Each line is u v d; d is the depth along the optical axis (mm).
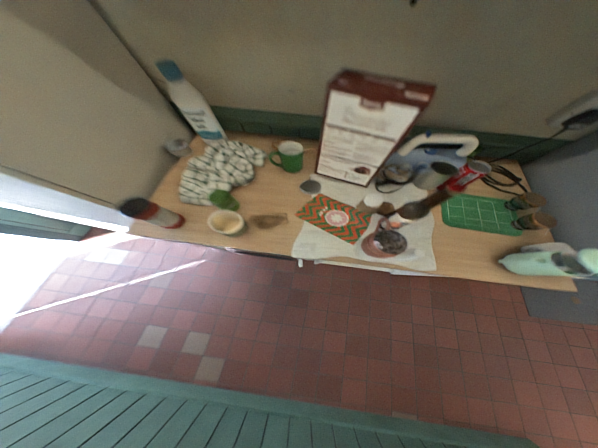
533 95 416
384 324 1134
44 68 307
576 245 447
